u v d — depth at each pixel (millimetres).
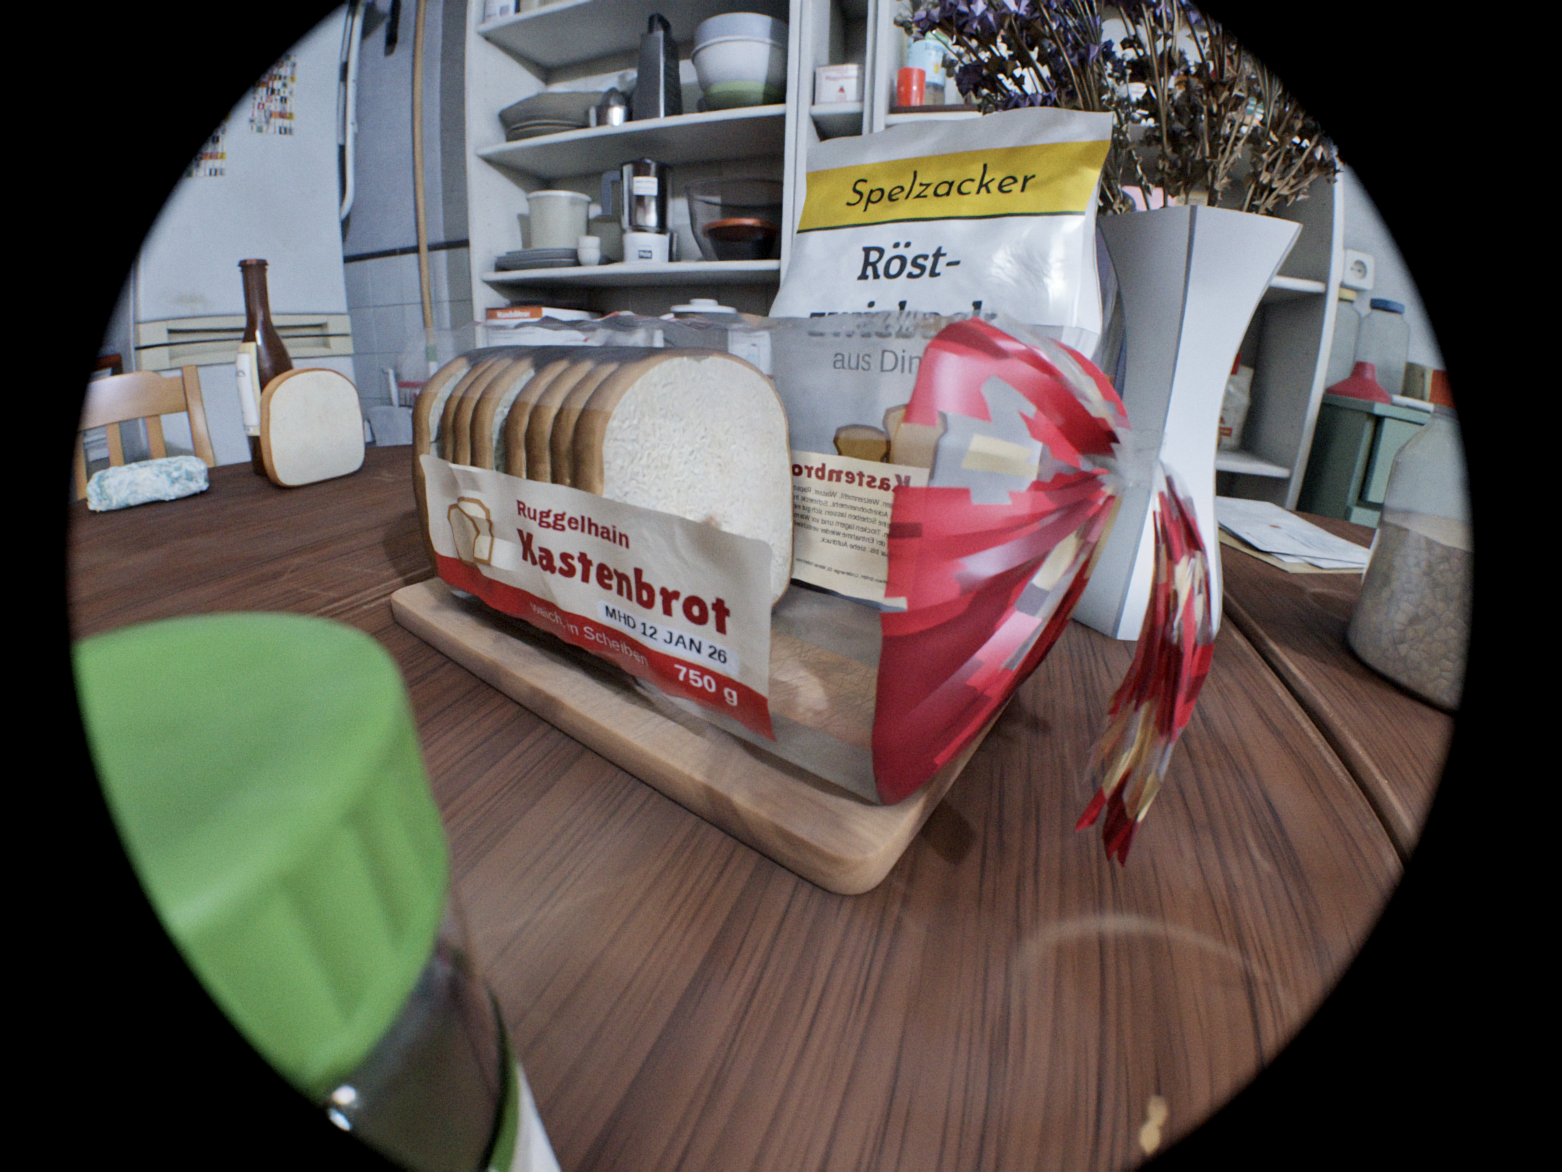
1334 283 841
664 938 136
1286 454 984
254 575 335
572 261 1345
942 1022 118
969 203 251
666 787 180
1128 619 292
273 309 1418
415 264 1785
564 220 1558
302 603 301
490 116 1315
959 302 245
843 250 281
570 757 198
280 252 1400
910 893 151
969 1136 96
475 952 129
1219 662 274
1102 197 417
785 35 1100
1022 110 235
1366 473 840
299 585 324
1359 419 823
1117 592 294
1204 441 280
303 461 550
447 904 140
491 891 145
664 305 1540
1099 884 152
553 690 211
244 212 1280
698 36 1114
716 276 1304
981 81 265
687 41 1311
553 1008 118
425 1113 50
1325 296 860
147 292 1097
